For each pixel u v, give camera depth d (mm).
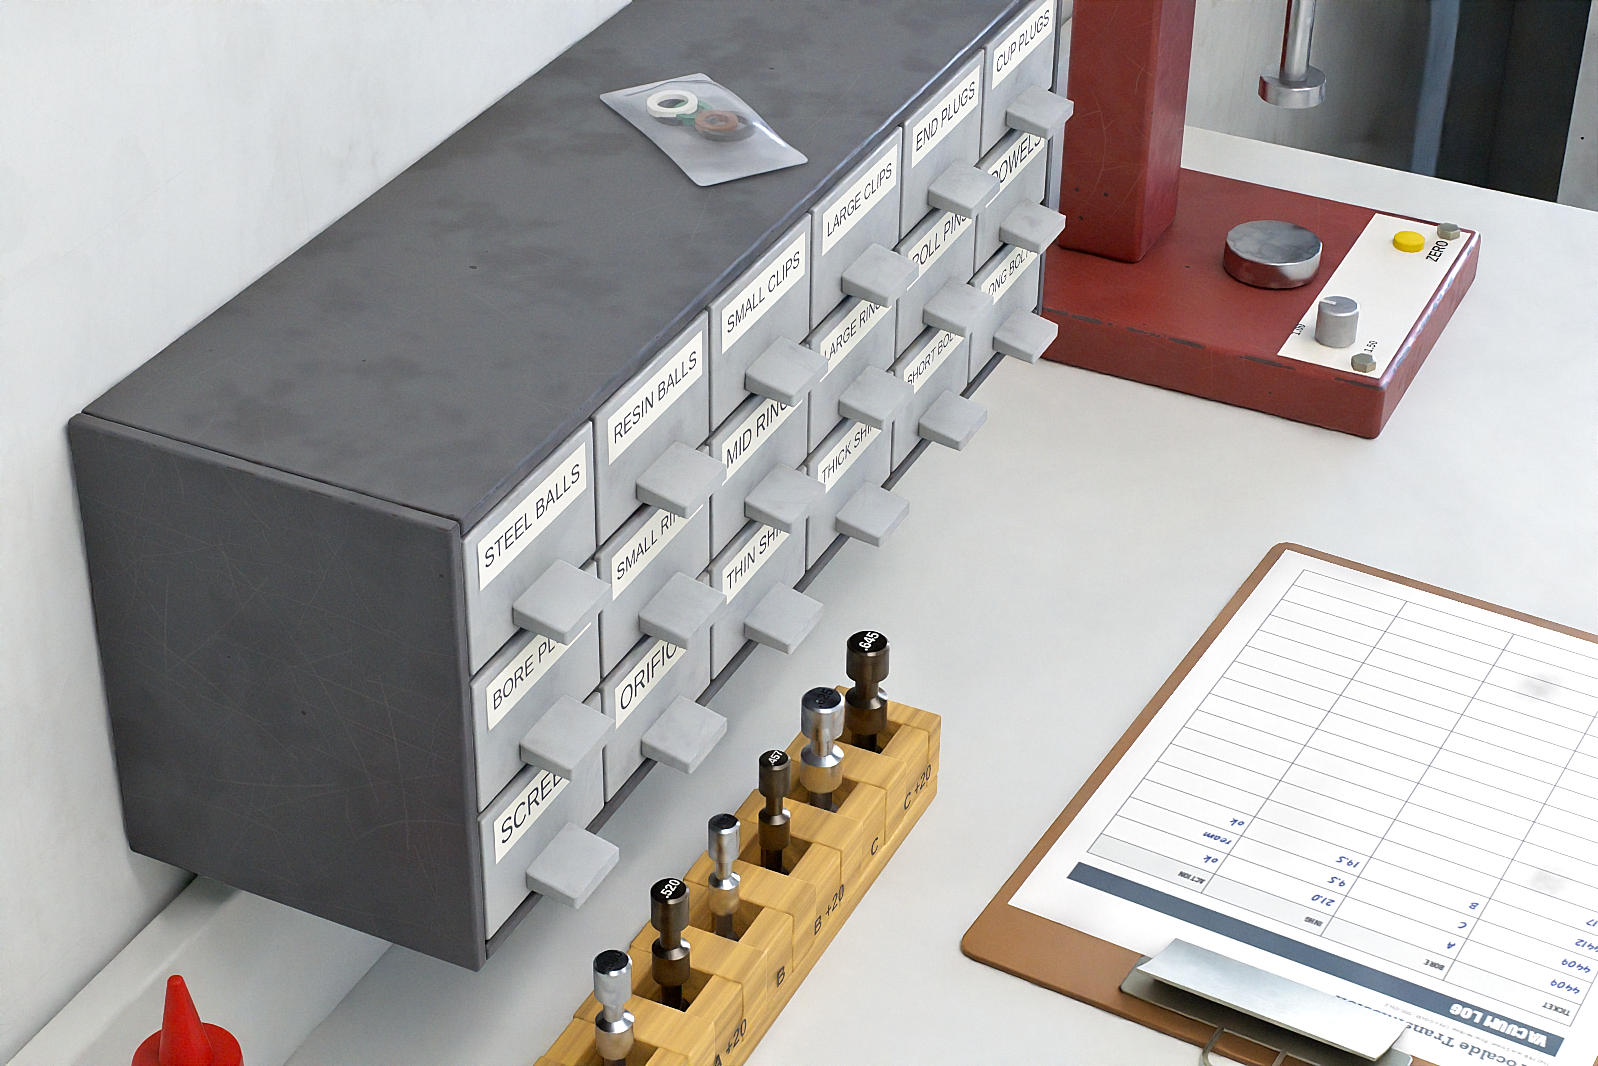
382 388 864
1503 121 2843
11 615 851
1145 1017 1048
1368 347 1399
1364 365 1377
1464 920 1093
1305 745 1182
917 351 1107
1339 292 1444
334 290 913
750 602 1017
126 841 937
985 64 1097
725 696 1210
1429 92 2517
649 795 1155
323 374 870
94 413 850
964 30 1086
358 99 952
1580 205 1878
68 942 922
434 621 821
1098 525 1322
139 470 844
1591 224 1574
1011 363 1442
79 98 819
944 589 1278
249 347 883
